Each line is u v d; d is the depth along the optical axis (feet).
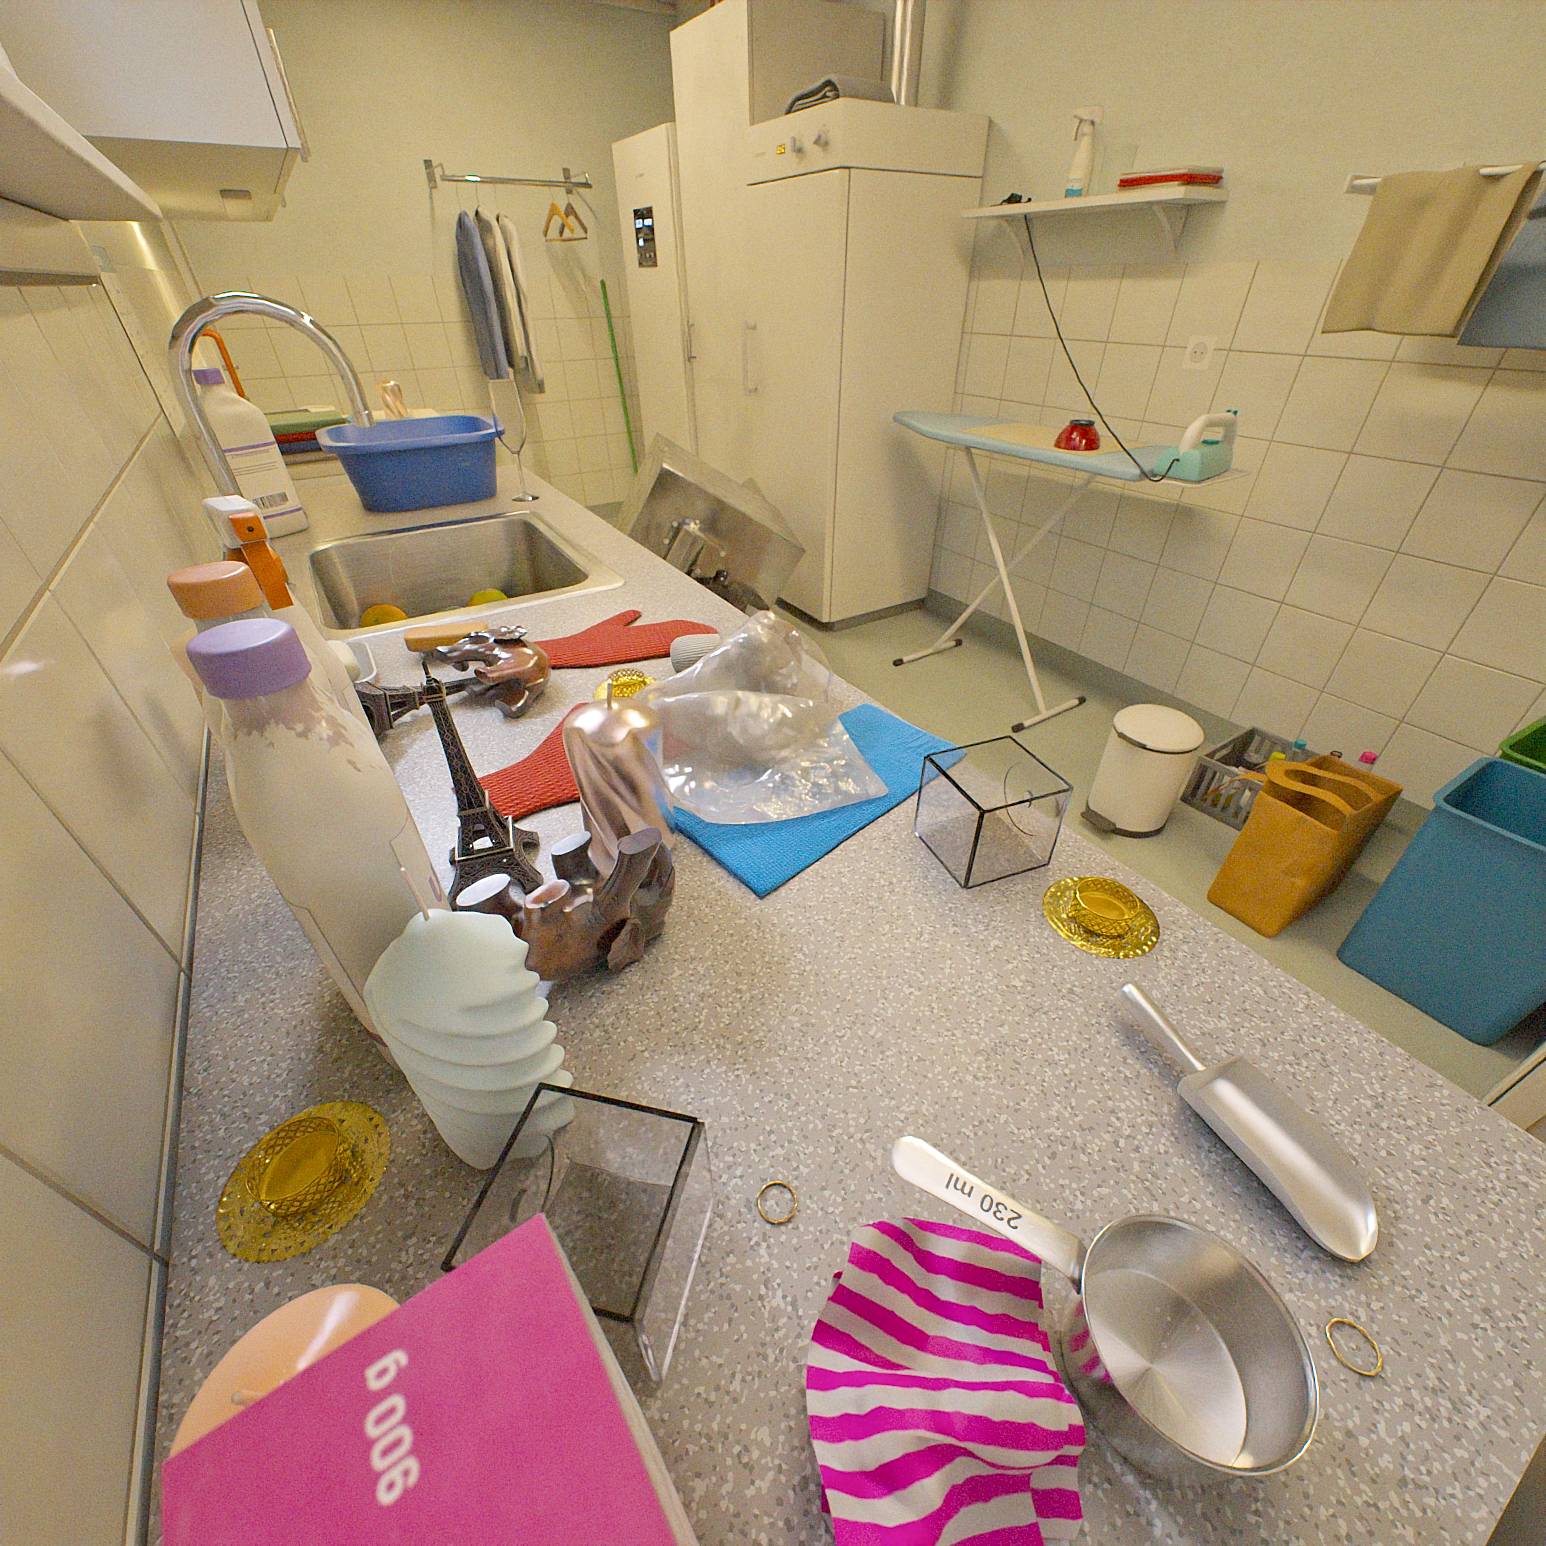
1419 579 5.706
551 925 1.304
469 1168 1.167
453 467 4.503
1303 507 6.227
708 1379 0.941
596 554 3.783
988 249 8.034
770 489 9.931
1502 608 5.343
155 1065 1.273
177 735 2.051
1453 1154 1.174
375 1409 0.416
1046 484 8.363
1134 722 5.978
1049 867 1.752
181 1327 0.992
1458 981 4.598
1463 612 5.542
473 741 2.252
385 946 1.106
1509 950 4.305
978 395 8.784
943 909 1.638
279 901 1.674
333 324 11.128
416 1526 0.377
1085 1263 0.900
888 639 9.938
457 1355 0.437
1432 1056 4.583
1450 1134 1.202
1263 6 5.404
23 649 1.365
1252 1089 1.236
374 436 4.831
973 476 7.726
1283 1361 0.858
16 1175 0.869
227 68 3.315
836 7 7.872
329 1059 1.333
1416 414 5.402
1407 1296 1.012
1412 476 5.539
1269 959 5.242
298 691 0.978
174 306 6.091
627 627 2.932
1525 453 4.983
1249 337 6.160
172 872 1.659
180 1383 0.941
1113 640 8.274
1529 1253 1.055
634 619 3.022
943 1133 1.209
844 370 8.079
